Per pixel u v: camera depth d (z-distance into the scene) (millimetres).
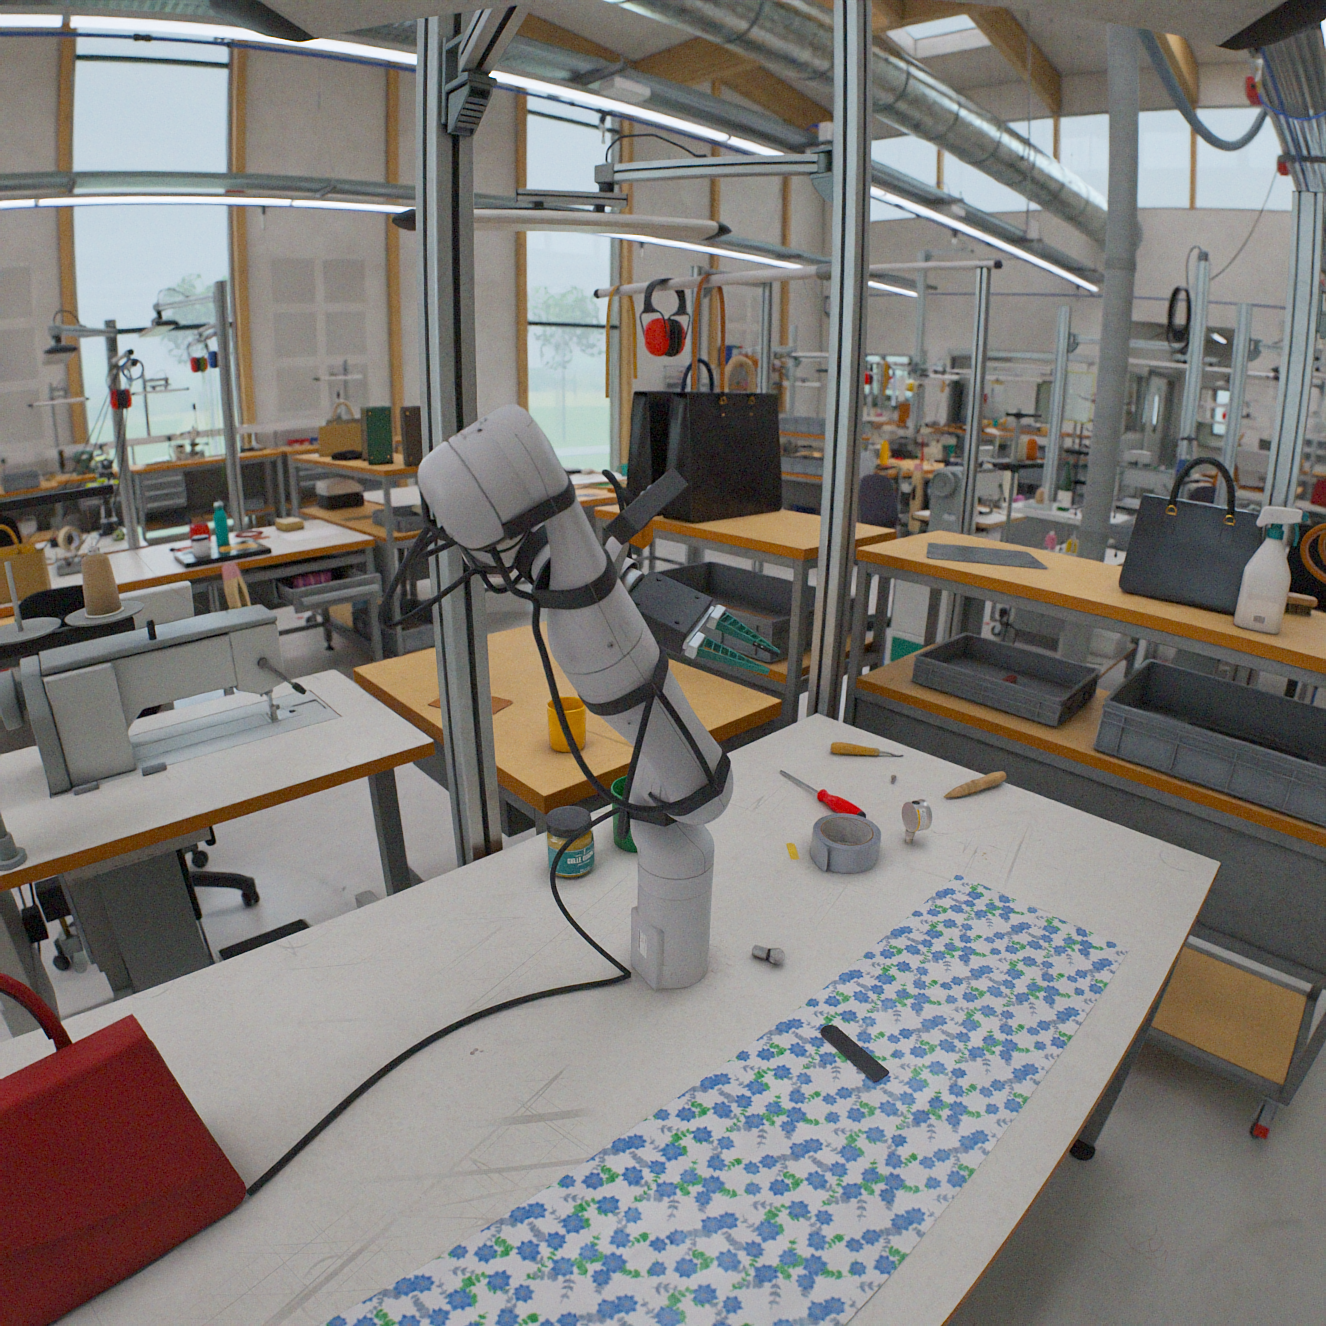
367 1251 602
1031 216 10522
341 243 7987
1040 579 1659
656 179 1653
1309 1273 1023
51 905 1440
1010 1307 1112
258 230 7337
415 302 8797
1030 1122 734
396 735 1612
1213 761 1392
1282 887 1303
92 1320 482
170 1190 564
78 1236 497
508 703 1824
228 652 1524
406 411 3611
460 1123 754
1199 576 1452
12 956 1222
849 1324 544
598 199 1679
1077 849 1235
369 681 1965
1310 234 1432
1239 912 1379
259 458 7366
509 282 9549
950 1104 767
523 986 962
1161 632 1409
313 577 3629
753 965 1004
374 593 3521
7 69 5125
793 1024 899
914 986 953
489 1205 662
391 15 478
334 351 8320
